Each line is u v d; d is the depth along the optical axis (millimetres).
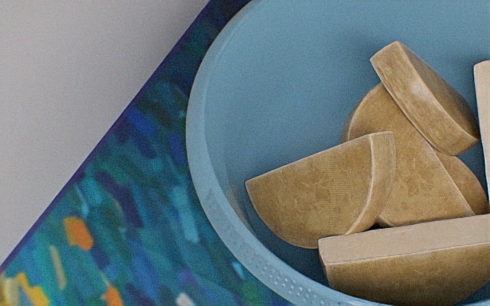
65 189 657
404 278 545
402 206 569
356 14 645
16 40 517
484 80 599
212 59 561
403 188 572
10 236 616
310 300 479
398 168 575
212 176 513
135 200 653
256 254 488
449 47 664
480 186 618
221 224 504
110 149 677
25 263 624
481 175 668
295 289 481
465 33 646
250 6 587
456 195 579
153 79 715
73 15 563
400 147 580
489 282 604
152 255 629
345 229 545
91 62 612
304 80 675
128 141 682
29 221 632
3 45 507
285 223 587
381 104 586
